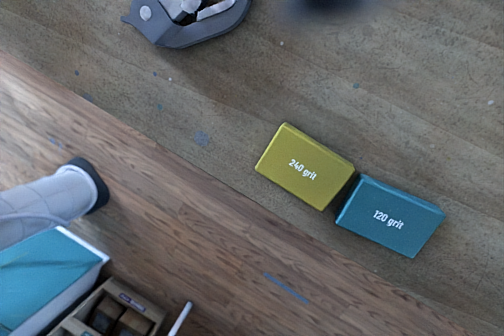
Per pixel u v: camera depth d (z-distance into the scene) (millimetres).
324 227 343
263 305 1525
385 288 1299
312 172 299
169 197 1452
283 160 303
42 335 1453
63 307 1493
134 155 1424
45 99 1456
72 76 367
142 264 1667
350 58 277
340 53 277
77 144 1498
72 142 1503
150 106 352
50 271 1427
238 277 1506
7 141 1624
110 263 1738
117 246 1673
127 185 1500
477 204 290
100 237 1686
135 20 299
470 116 266
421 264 326
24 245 1479
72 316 1486
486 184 282
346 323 1420
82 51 351
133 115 362
